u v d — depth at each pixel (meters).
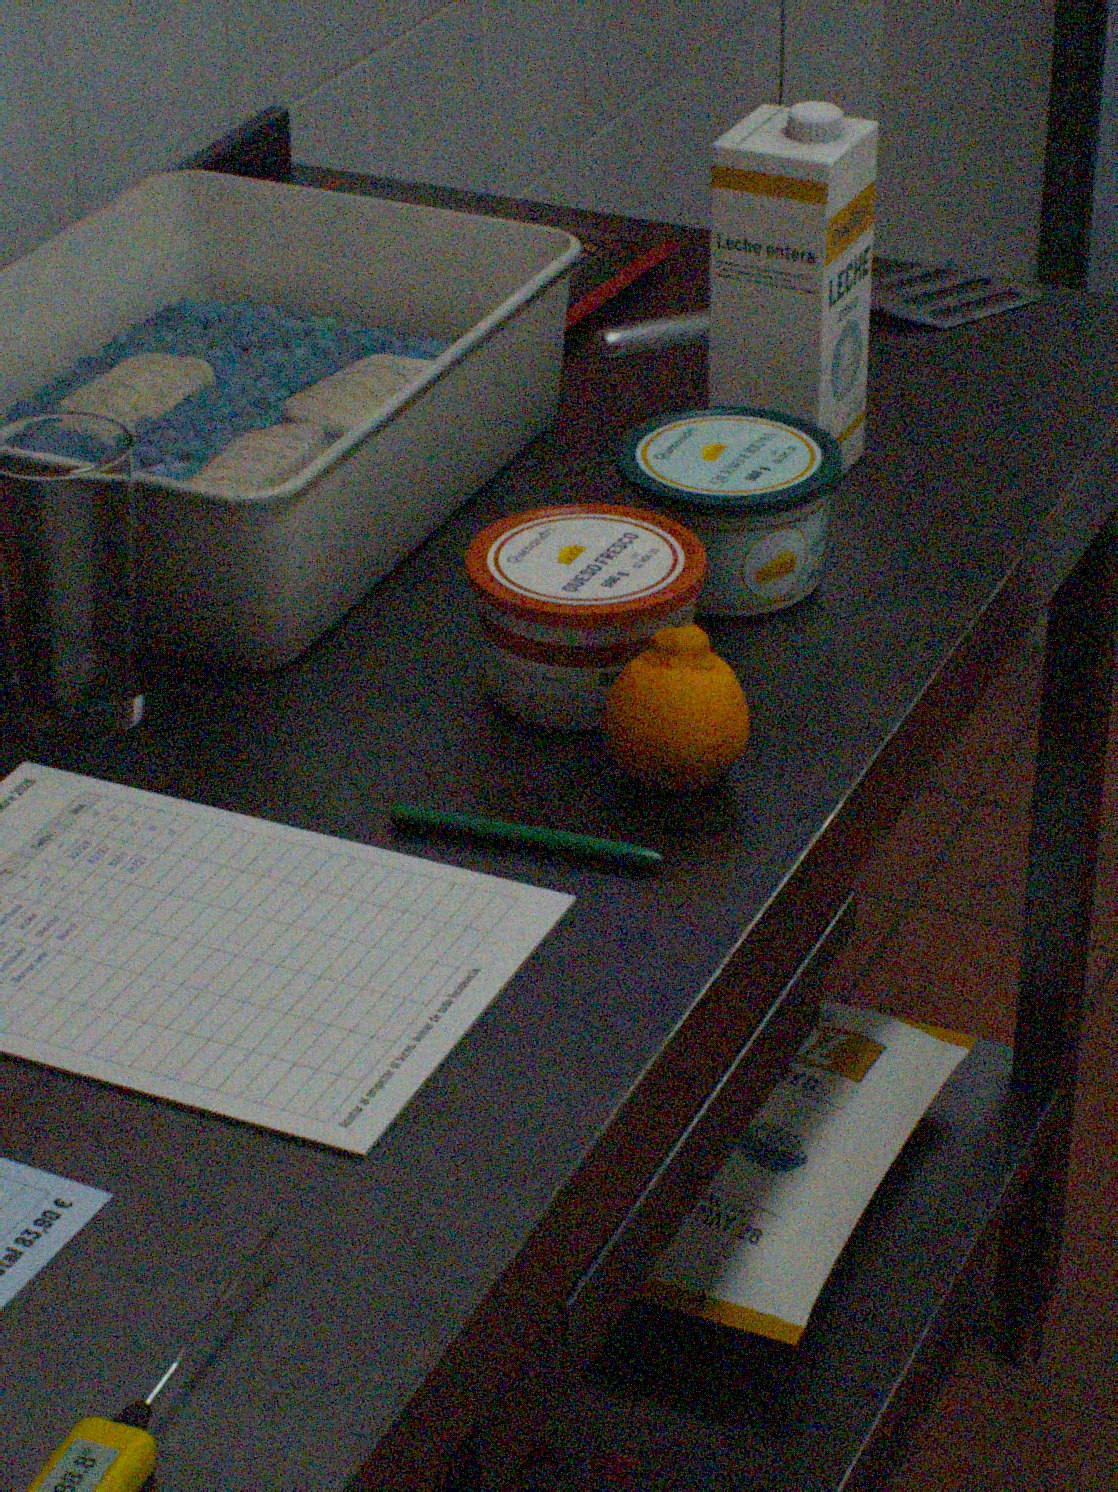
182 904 1.494
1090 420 1.946
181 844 1.538
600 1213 1.368
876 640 1.712
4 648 1.710
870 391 1.983
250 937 1.470
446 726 1.638
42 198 2.084
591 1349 1.490
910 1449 2.410
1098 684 2.175
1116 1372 2.481
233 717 1.647
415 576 1.778
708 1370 2.085
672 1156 1.457
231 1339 1.239
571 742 1.623
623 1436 2.033
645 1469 2.007
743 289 1.807
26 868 1.521
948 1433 2.425
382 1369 1.224
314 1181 1.322
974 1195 2.237
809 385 1.816
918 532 1.820
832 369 1.822
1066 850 2.245
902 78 3.306
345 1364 1.227
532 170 2.775
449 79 2.591
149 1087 1.373
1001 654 1.793
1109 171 4.686
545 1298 1.327
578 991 1.437
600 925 1.482
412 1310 1.253
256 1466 1.180
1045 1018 2.319
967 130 3.551
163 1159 1.335
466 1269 1.274
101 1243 1.289
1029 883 2.271
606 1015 1.421
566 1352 1.458
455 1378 1.252
